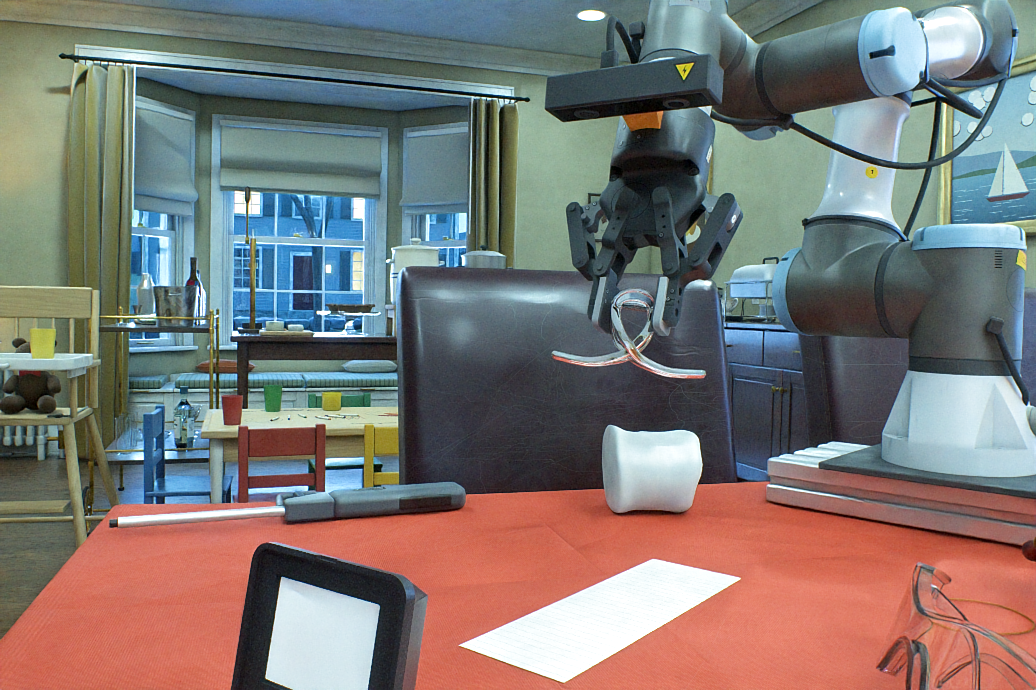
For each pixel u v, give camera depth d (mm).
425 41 5537
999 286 673
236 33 5230
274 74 5093
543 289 988
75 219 4745
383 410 3396
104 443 4835
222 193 5815
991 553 613
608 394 974
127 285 4835
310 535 633
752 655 424
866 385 1051
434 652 422
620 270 629
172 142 5508
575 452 949
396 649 269
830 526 689
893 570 570
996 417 674
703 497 788
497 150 5479
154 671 389
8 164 4879
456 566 565
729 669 407
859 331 775
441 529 660
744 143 5062
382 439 2713
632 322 1006
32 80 4899
